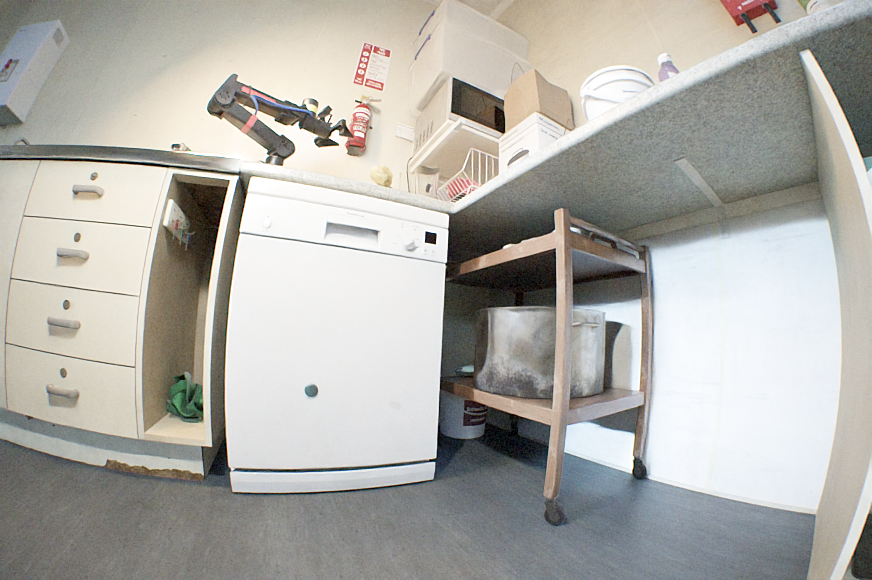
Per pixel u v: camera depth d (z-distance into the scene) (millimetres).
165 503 476
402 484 859
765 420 544
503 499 781
